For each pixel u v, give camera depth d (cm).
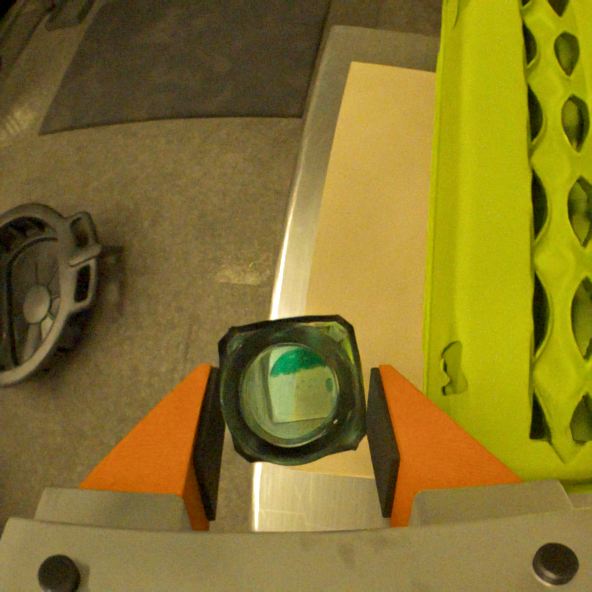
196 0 112.4
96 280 89.2
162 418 9.2
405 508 9.6
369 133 25.5
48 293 98.7
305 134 25.1
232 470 106.5
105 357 102.2
